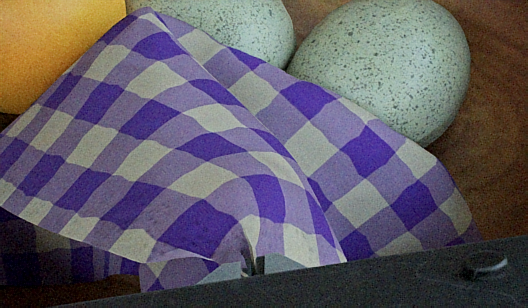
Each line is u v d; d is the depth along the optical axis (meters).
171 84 0.269
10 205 0.269
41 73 0.323
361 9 0.335
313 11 0.397
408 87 0.324
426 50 0.327
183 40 0.321
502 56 0.373
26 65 0.320
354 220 0.317
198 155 0.236
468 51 0.345
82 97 0.285
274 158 0.245
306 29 0.395
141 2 0.343
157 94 0.266
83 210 0.240
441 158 0.371
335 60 0.327
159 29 0.293
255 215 0.214
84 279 0.348
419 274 0.135
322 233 0.242
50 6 0.315
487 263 0.131
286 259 0.195
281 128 0.307
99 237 0.225
